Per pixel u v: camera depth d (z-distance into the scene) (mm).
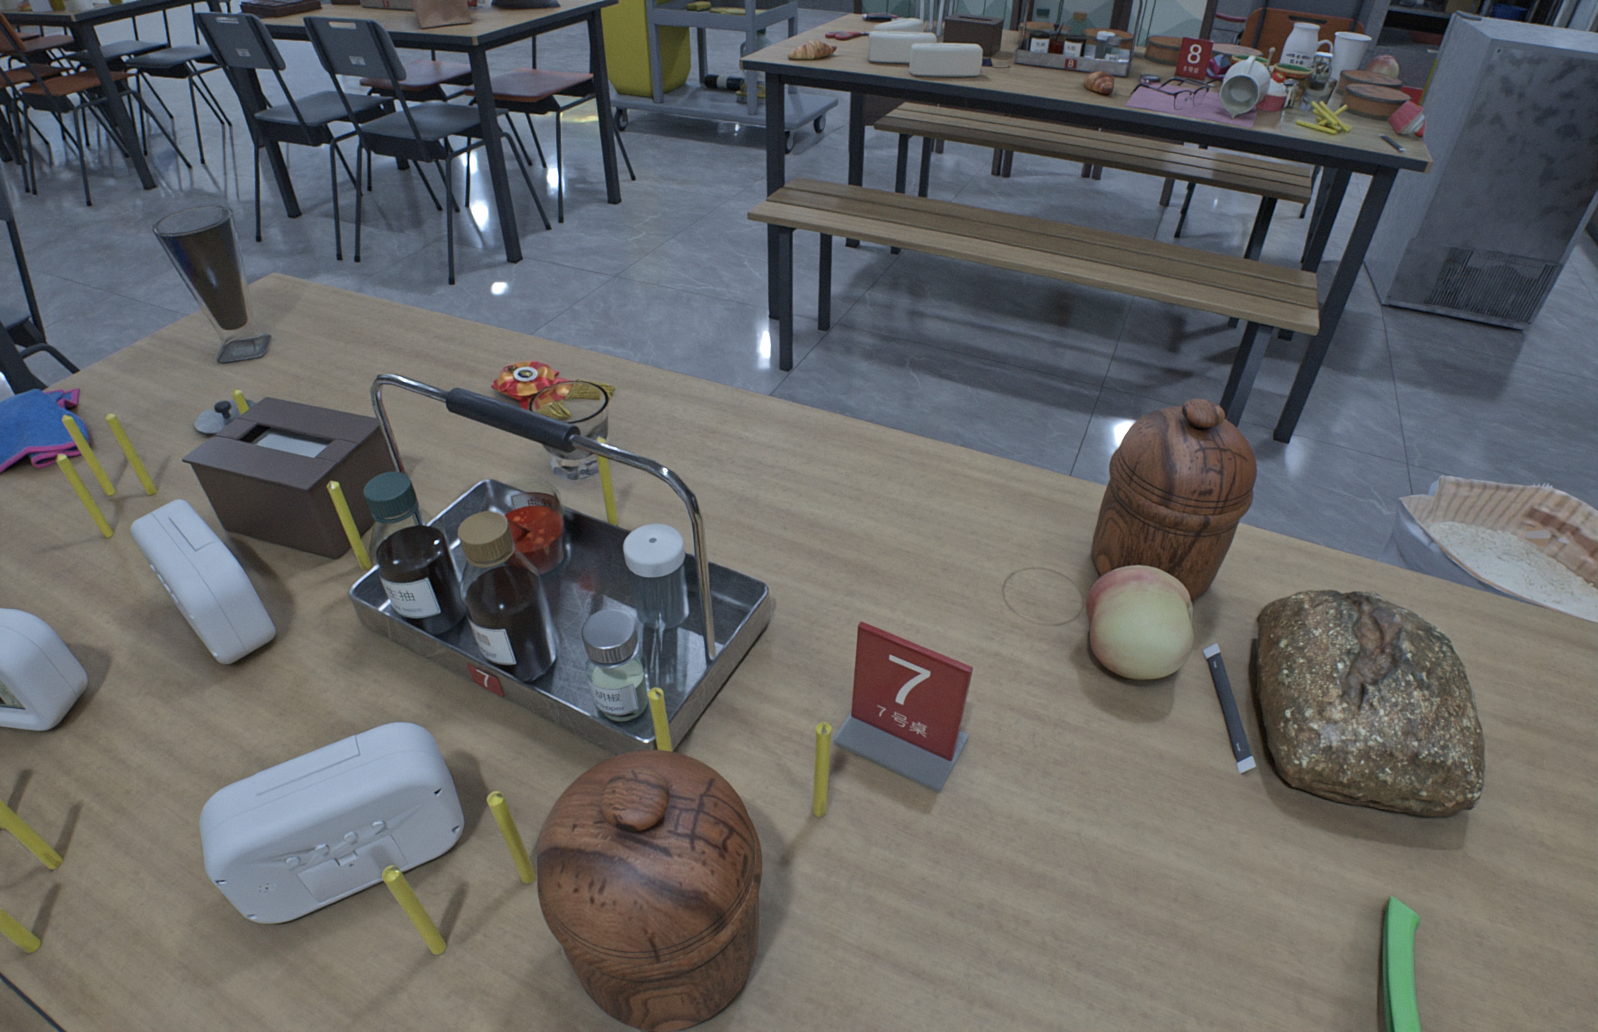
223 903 497
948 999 464
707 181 3611
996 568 729
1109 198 3517
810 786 569
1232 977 469
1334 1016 450
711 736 599
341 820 461
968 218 2150
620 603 690
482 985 467
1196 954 480
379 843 487
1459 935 481
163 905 494
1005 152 3616
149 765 570
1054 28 2178
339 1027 446
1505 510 1141
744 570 726
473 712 612
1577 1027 438
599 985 405
